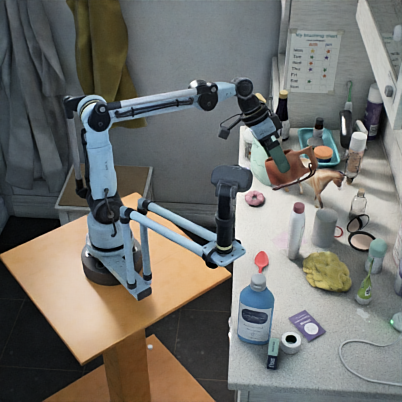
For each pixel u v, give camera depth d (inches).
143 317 56.86
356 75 74.24
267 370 49.72
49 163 99.62
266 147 55.78
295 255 59.37
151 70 95.37
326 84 75.27
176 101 52.28
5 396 85.48
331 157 72.56
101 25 85.22
